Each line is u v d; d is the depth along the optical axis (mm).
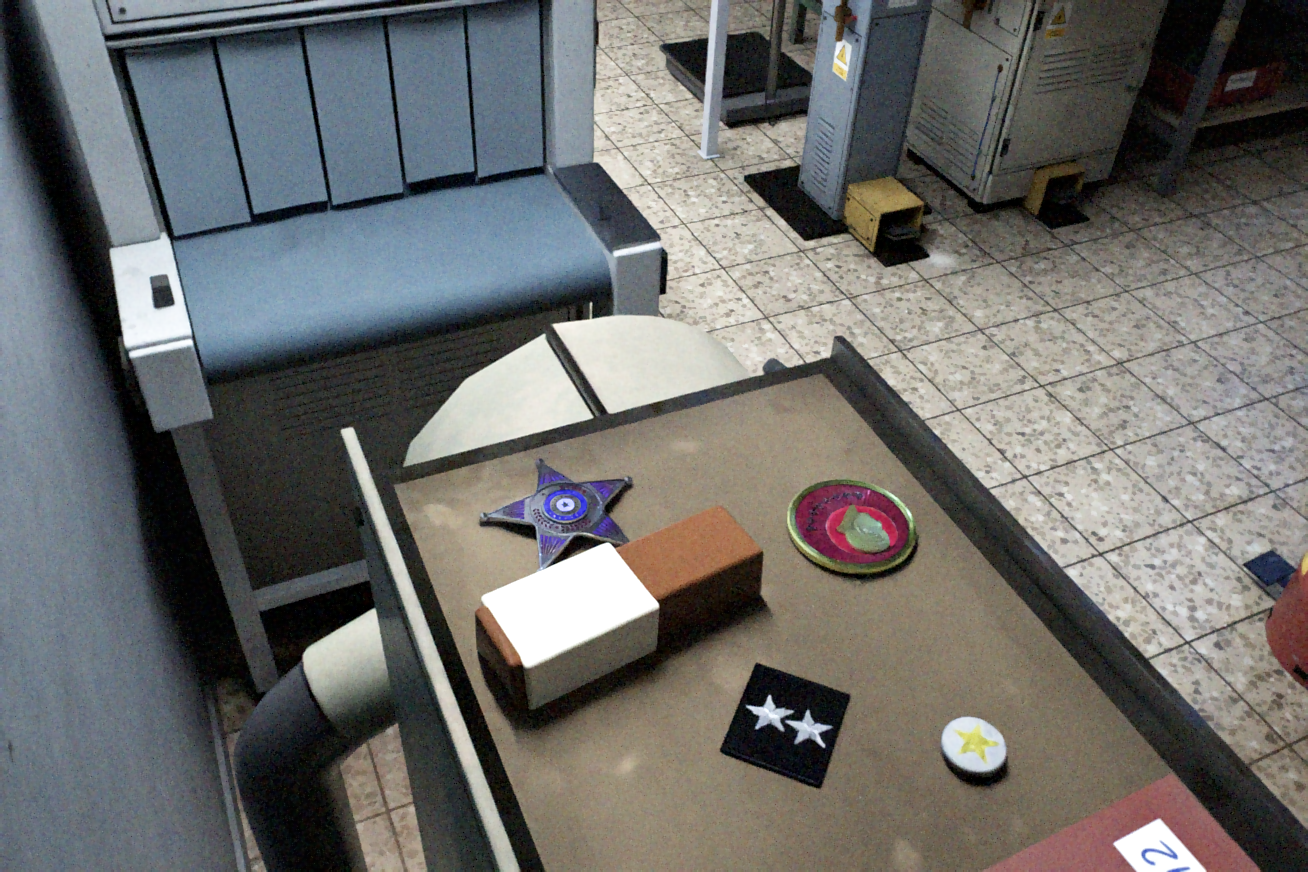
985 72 3138
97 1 1283
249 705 1959
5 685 683
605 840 399
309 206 1597
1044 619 484
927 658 465
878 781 421
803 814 410
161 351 1319
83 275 1742
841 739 434
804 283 3035
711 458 553
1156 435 2616
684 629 467
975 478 529
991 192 3280
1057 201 3293
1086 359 2829
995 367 2788
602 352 762
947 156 3382
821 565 502
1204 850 392
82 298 1646
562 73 1586
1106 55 3123
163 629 1554
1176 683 2078
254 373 1396
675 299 2952
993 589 496
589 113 1645
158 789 1146
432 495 525
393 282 1462
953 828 408
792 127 3740
